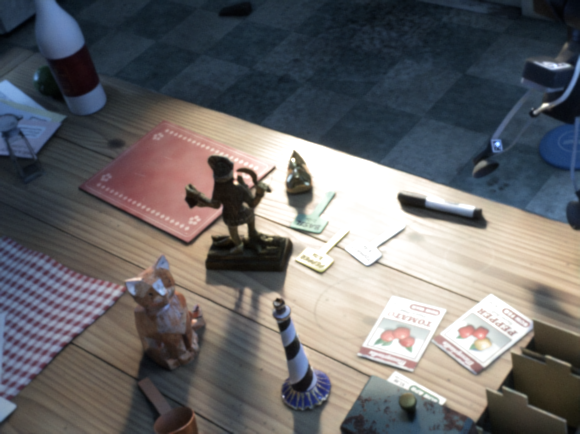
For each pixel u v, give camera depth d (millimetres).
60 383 1448
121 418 1376
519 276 1413
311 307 1453
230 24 3606
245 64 3391
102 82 2034
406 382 1315
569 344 1208
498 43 3164
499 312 1369
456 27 3281
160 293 1323
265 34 3505
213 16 3673
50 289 1600
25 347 1515
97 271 1611
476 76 3062
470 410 1265
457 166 2774
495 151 1427
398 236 1523
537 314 1356
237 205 1472
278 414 1323
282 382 1362
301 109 3131
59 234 1701
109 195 1744
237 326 1456
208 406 1358
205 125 1848
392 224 1546
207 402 1364
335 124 3036
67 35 1846
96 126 1921
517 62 3069
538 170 2692
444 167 2782
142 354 1455
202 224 1634
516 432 1179
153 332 1377
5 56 2194
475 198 1549
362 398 917
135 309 1390
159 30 3681
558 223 1473
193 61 3474
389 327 1390
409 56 3218
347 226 1564
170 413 1330
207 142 1799
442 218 1532
